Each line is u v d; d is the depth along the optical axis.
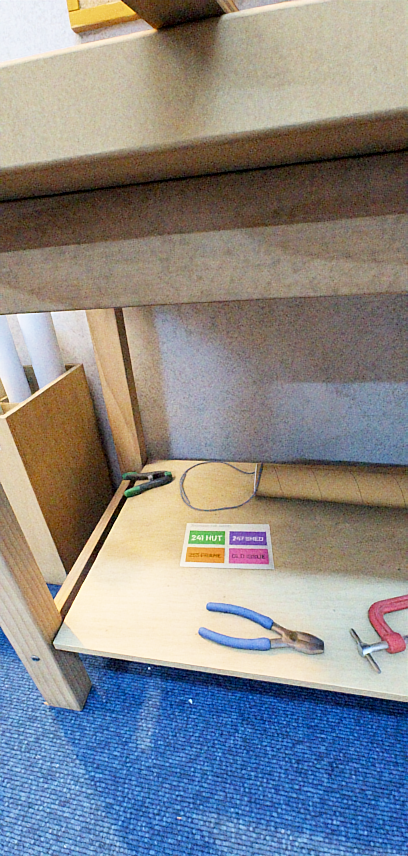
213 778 0.494
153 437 0.944
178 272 0.218
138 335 0.808
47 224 0.217
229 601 0.525
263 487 0.698
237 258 0.208
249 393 0.832
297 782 0.483
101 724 0.561
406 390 0.763
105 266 0.223
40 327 0.723
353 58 0.117
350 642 0.457
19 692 0.612
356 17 0.112
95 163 0.147
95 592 0.556
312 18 0.113
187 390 0.857
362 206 0.185
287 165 0.183
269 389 0.818
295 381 0.797
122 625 0.503
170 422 0.911
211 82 0.126
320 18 0.113
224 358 0.800
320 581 0.542
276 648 0.458
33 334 0.725
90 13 0.539
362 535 0.618
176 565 0.593
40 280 0.235
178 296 0.225
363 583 0.533
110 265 0.223
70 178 0.171
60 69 0.131
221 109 0.129
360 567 0.559
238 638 0.462
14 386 0.749
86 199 0.206
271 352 0.774
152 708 0.575
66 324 0.825
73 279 0.231
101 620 0.512
